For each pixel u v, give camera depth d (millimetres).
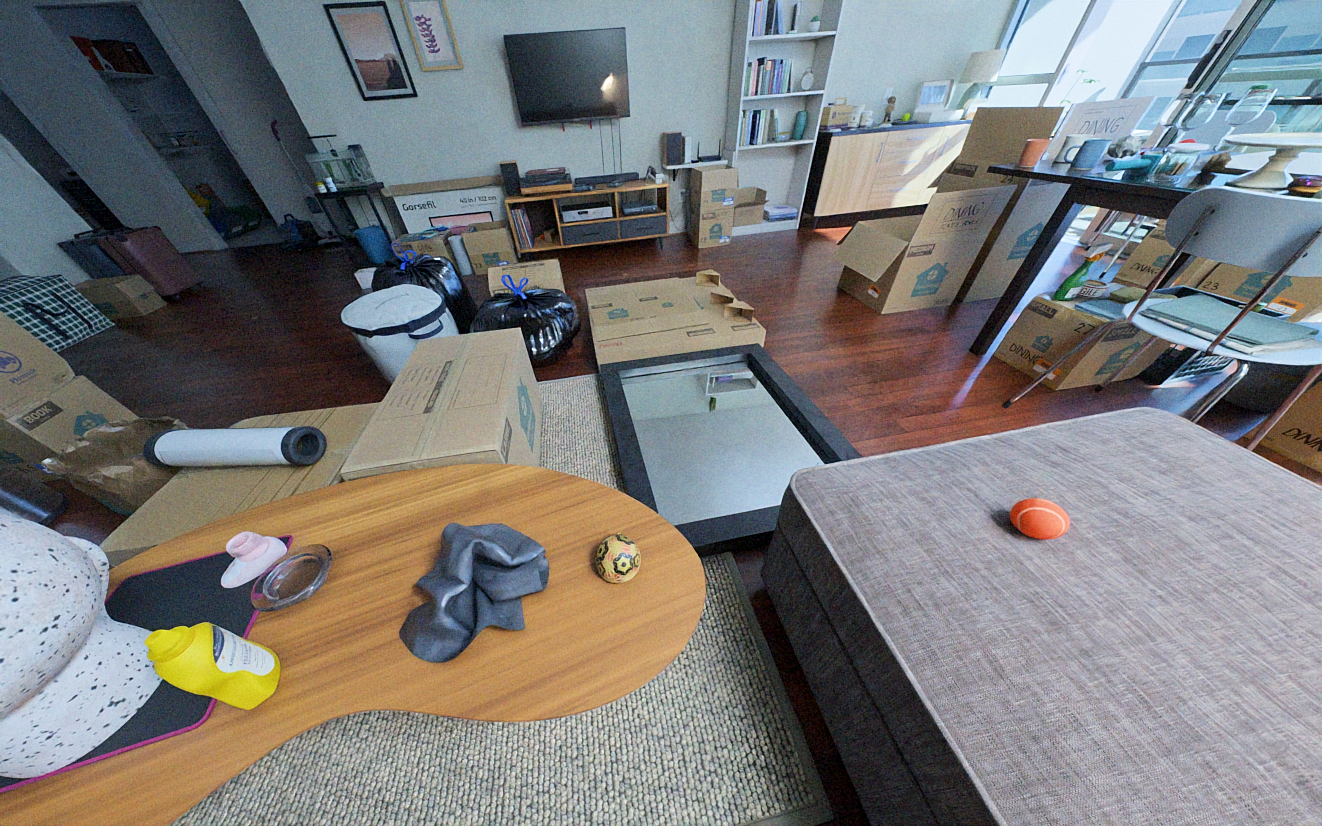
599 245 3699
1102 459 722
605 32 2697
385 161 3063
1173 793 381
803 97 3240
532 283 2151
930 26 3111
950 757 449
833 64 3162
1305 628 481
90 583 512
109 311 2935
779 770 754
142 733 547
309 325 2646
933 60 3265
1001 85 3334
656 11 2777
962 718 457
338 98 2782
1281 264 879
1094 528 605
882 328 2112
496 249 3129
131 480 1074
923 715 482
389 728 851
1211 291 2119
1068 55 2801
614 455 1466
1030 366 1691
